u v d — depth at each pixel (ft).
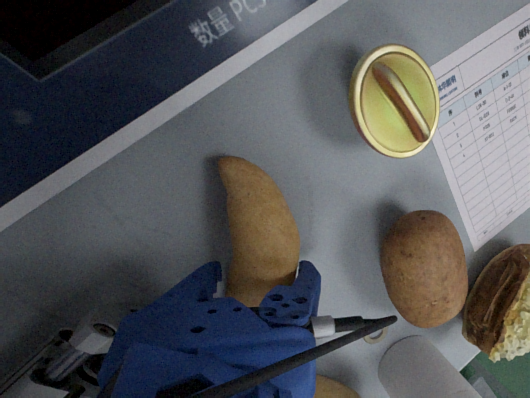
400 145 0.571
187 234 0.557
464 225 0.908
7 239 0.445
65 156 0.349
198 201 0.545
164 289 0.576
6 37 0.271
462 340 1.159
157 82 0.358
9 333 0.489
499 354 0.965
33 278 0.477
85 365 0.498
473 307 0.948
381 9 0.565
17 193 0.344
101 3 0.292
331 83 0.574
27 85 0.297
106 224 0.494
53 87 0.309
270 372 0.321
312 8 0.412
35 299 0.488
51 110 0.318
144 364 0.283
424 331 1.021
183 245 0.561
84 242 0.490
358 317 0.518
